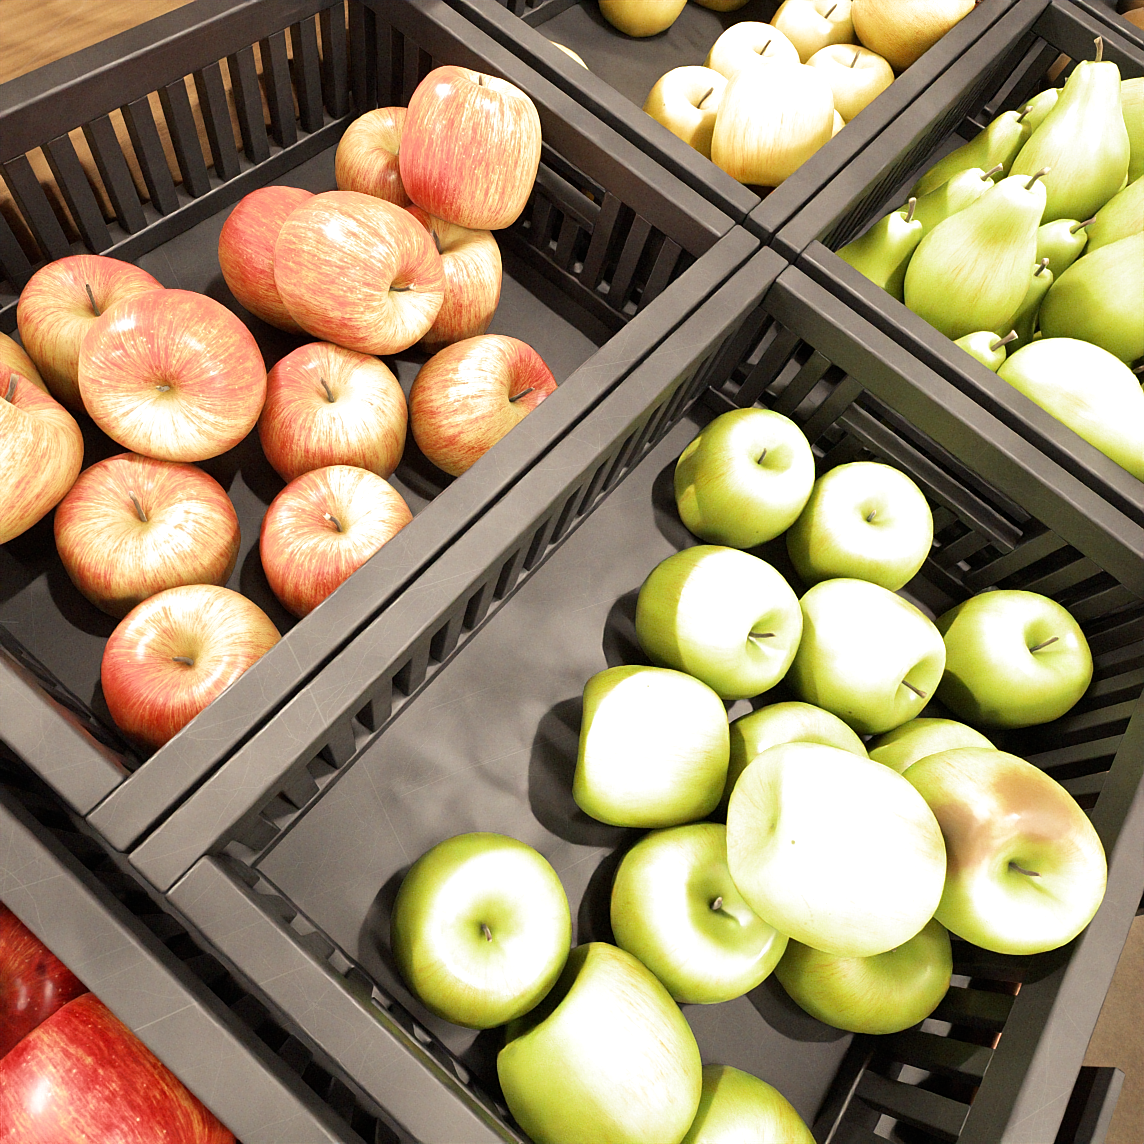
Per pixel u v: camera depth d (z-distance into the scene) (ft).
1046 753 1.335
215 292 1.519
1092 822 1.111
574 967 1.058
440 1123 0.769
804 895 0.888
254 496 1.370
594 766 1.107
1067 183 1.622
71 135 1.400
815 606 1.297
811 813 0.895
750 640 1.257
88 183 1.327
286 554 1.129
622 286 1.576
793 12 1.953
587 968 1.003
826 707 1.264
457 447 1.298
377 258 1.170
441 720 1.282
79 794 0.818
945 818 0.993
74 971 0.732
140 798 0.828
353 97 1.722
